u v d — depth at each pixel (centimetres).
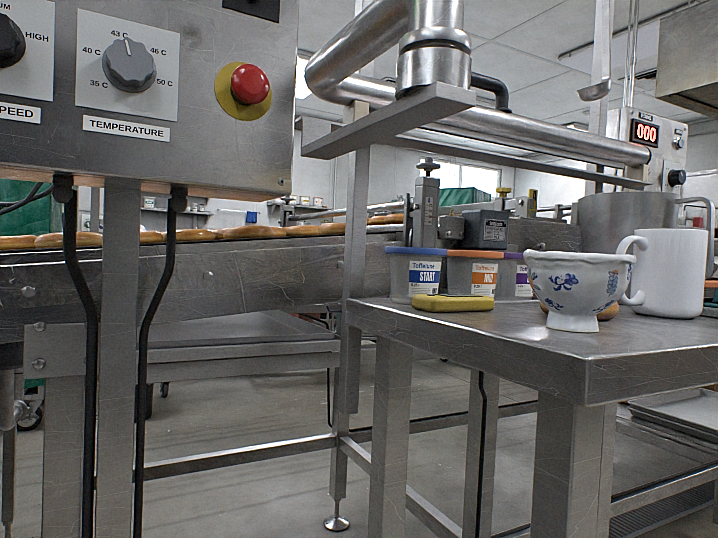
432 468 207.4
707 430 167.8
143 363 58.1
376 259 82.9
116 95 44.0
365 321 63.8
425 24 36.5
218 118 48.7
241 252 71.4
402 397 66.0
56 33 41.7
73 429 62.3
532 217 104.4
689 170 654.3
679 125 109.0
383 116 41.6
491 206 112.1
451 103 36.3
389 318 58.4
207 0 47.6
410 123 42.4
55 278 60.2
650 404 199.3
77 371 61.5
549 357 37.3
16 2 40.1
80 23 42.4
